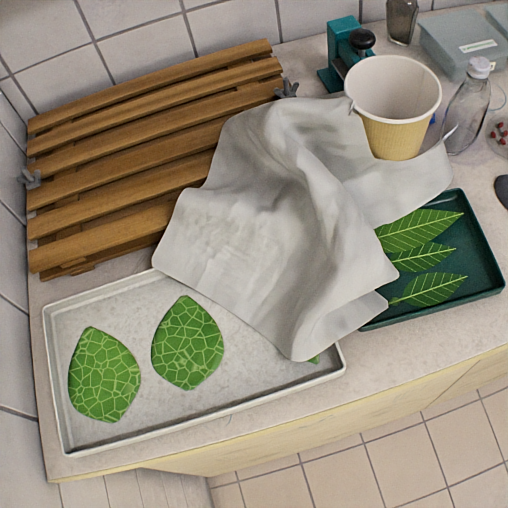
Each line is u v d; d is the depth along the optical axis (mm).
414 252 588
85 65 741
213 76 726
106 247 610
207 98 729
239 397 536
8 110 738
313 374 537
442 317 549
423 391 878
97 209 635
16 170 720
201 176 636
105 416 542
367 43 610
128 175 664
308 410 521
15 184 704
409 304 559
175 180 639
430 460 1255
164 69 751
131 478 789
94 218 637
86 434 535
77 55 720
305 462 1307
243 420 525
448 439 1274
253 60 772
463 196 601
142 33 723
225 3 716
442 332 540
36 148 710
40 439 545
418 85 568
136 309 605
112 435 531
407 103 604
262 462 1217
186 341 574
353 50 652
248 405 514
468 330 536
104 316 606
